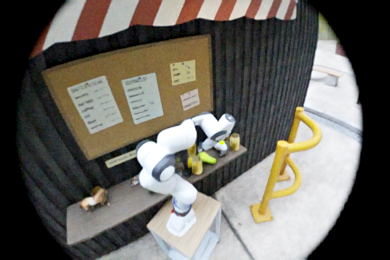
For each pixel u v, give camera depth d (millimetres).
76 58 728
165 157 596
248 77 1443
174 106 1118
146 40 854
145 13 630
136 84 915
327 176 1955
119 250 1537
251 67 1391
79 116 822
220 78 1251
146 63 894
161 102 1052
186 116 1214
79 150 927
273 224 1592
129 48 809
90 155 948
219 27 1048
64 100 749
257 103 1663
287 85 1868
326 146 2440
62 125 821
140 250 1532
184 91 1108
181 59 993
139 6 606
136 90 931
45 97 719
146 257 1468
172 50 938
